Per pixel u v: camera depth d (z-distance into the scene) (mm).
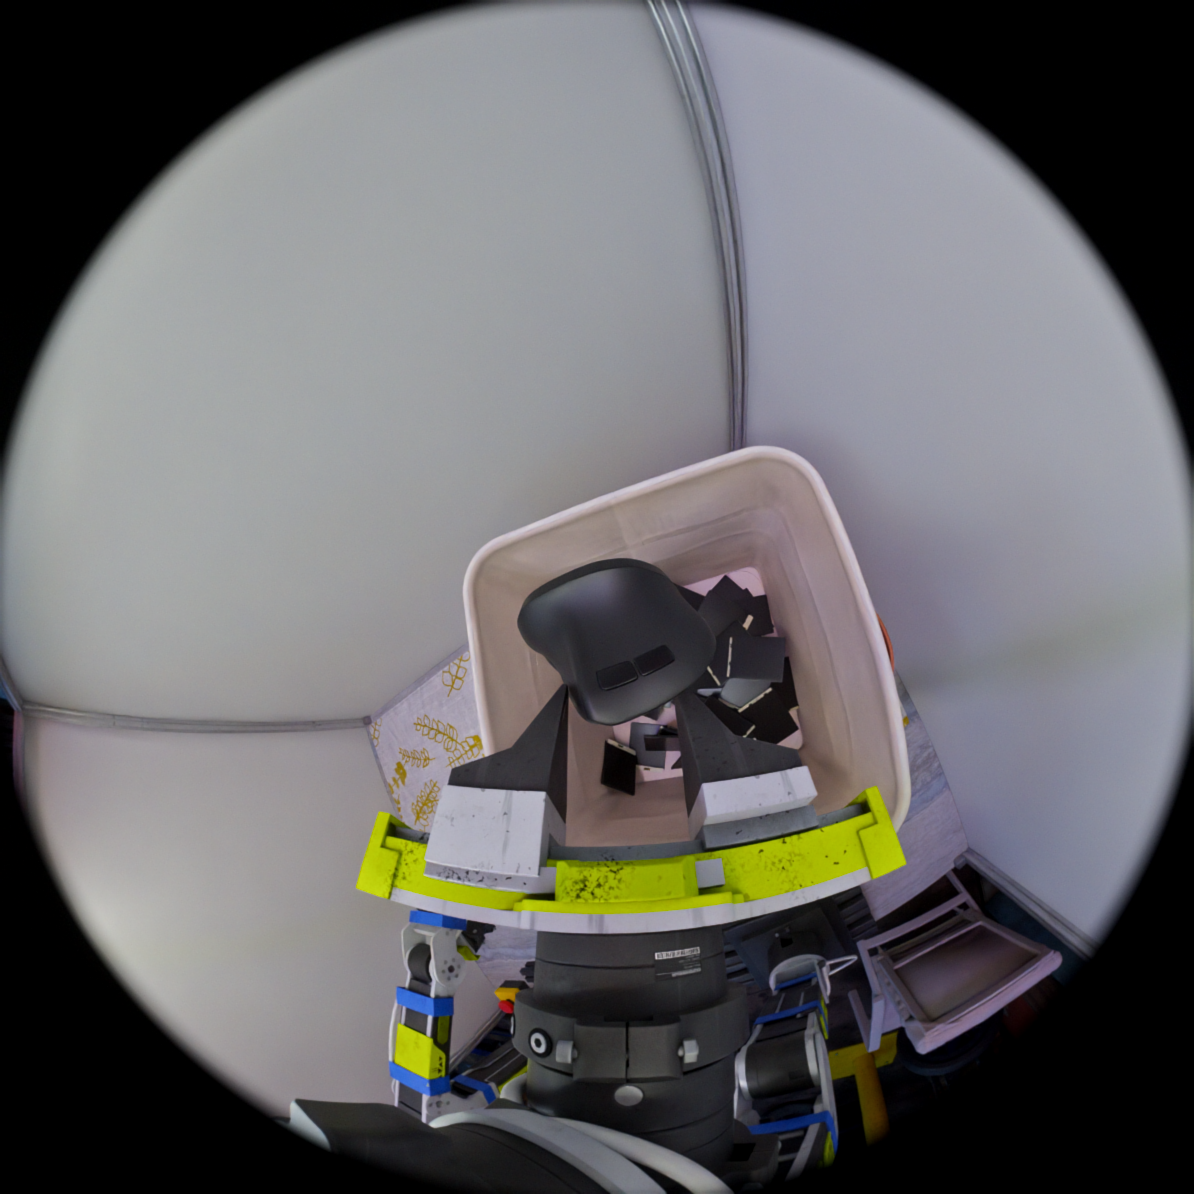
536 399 303
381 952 396
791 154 77
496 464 352
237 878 268
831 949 292
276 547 264
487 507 404
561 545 341
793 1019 128
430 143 68
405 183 87
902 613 342
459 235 138
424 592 481
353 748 710
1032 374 61
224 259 57
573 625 155
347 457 245
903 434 201
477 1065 176
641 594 150
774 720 435
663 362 325
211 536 198
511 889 74
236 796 369
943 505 197
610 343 279
